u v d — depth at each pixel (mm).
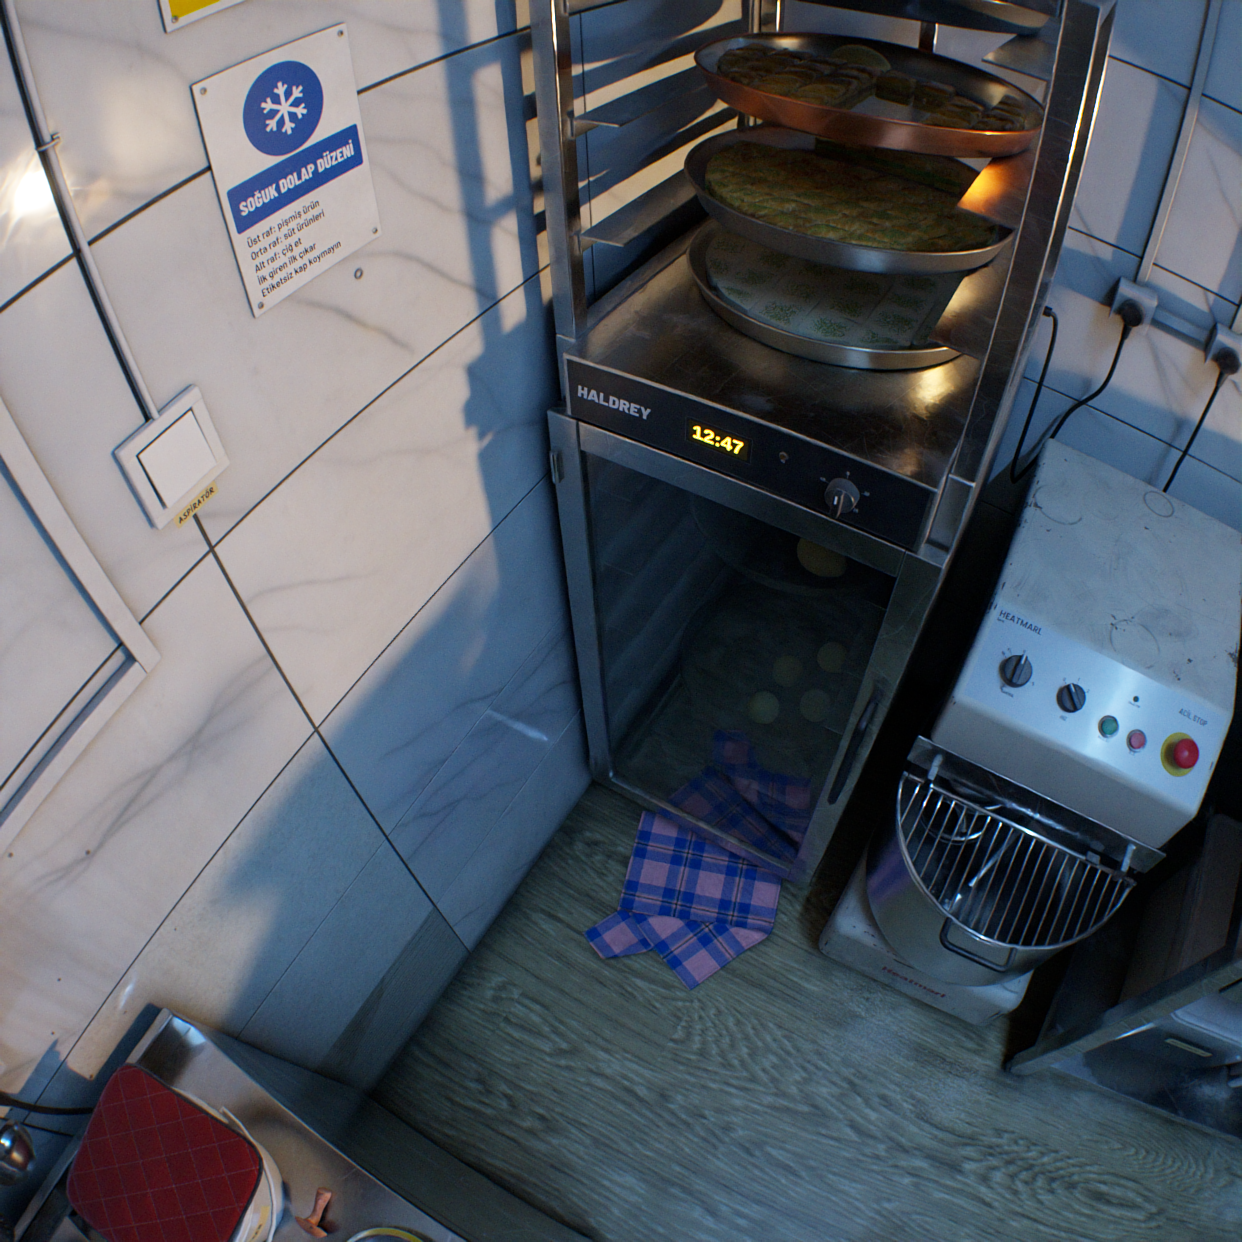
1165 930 1288
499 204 779
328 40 487
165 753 693
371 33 520
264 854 893
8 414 412
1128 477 1200
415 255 714
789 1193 1345
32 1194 629
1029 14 545
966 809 1241
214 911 839
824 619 1752
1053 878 1400
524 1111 1455
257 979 966
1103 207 970
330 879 1047
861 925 1411
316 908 1041
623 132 896
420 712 1094
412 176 655
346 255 636
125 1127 591
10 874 549
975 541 1598
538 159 792
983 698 1041
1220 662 985
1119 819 1028
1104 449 1275
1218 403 1074
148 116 402
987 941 1073
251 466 659
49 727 555
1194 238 912
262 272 566
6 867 543
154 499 567
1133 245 984
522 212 817
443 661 1095
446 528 973
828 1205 1325
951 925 1110
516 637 1255
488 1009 1578
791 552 1259
